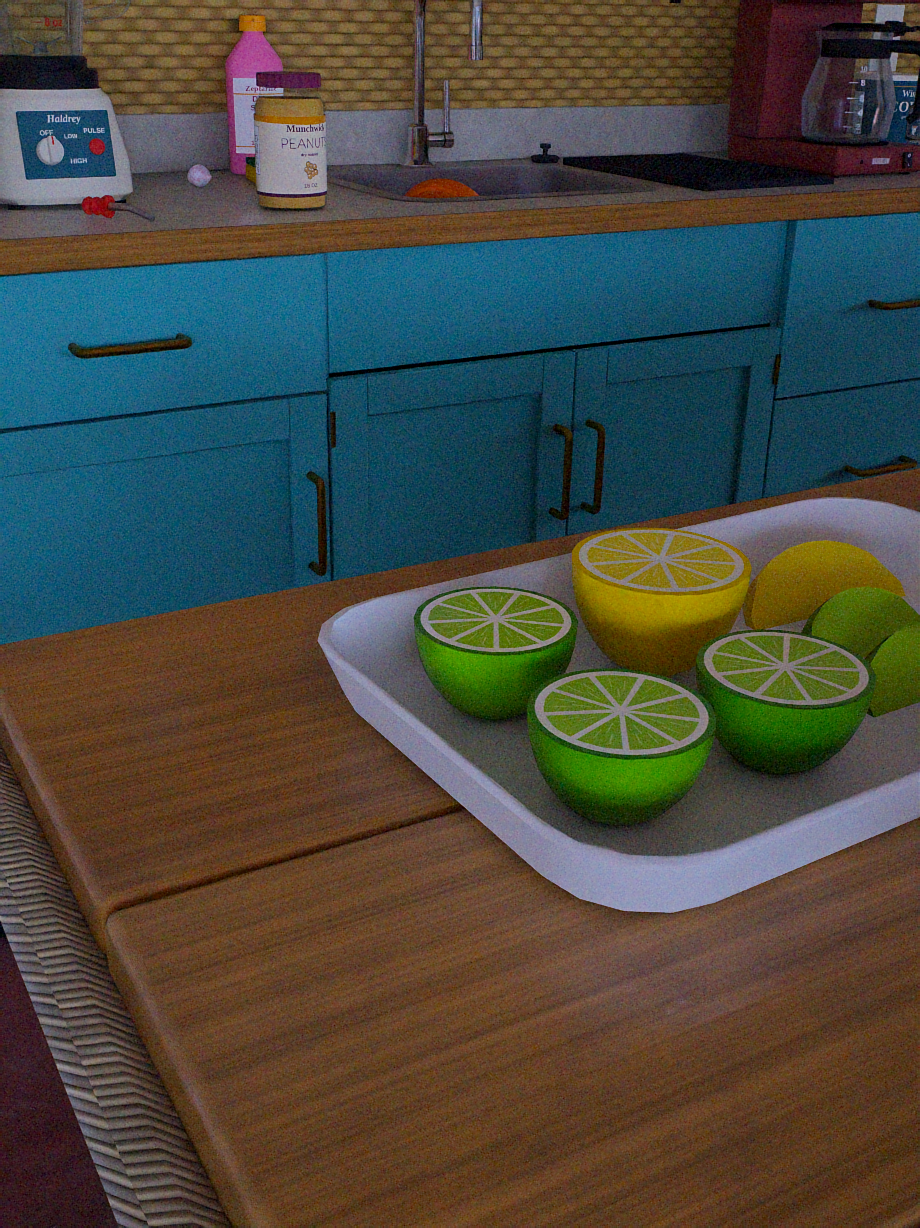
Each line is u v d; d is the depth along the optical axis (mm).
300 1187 248
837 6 2106
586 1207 245
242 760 388
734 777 378
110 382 1469
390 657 434
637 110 2259
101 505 1525
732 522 511
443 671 389
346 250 1526
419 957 309
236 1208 252
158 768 384
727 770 381
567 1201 247
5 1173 1391
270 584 1673
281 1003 294
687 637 412
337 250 1520
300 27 1946
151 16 1841
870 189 1891
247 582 1655
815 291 1928
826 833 330
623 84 2246
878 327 2017
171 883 335
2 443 1435
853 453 2093
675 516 585
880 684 417
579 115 2208
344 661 393
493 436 1755
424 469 1722
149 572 1585
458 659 383
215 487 1586
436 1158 255
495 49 2109
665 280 1811
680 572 419
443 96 2024
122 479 1525
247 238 1463
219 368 1525
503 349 1725
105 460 1499
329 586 507
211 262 1475
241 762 387
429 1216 243
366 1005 294
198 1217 258
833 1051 284
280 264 1514
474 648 383
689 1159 256
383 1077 274
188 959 307
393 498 1715
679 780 336
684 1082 275
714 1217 244
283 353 1557
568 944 315
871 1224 243
